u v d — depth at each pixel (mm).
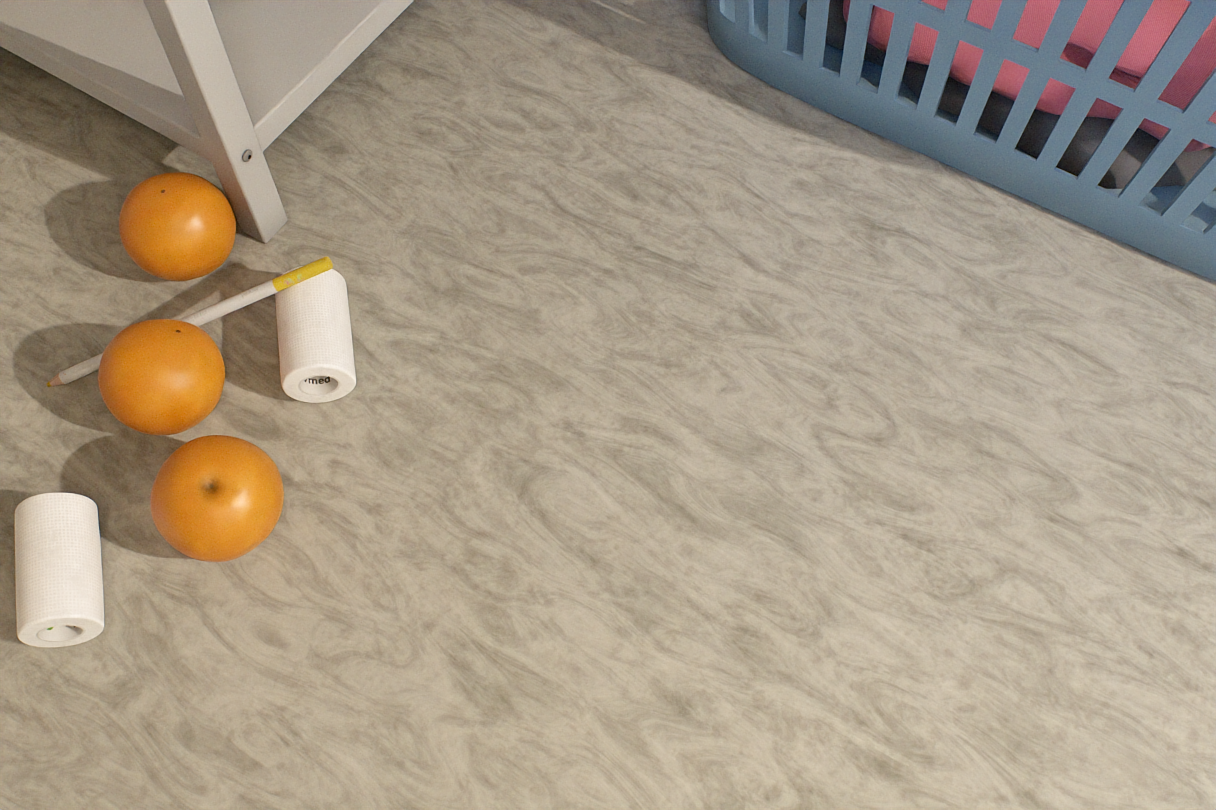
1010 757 603
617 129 812
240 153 688
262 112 696
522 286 745
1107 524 668
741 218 774
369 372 712
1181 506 674
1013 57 679
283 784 592
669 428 695
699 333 729
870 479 680
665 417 699
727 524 665
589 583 647
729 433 694
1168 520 670
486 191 783
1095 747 606
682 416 700
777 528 664
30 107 816
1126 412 704
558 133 809
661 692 617
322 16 737
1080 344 728
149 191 698
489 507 669
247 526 610
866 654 629
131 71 712
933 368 718
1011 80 766
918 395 709
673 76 837
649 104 823
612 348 723
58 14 737
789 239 766
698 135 810
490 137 807
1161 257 753
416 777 595
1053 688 621
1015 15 652
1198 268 744
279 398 703
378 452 685
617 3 873
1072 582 651
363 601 640
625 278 749
